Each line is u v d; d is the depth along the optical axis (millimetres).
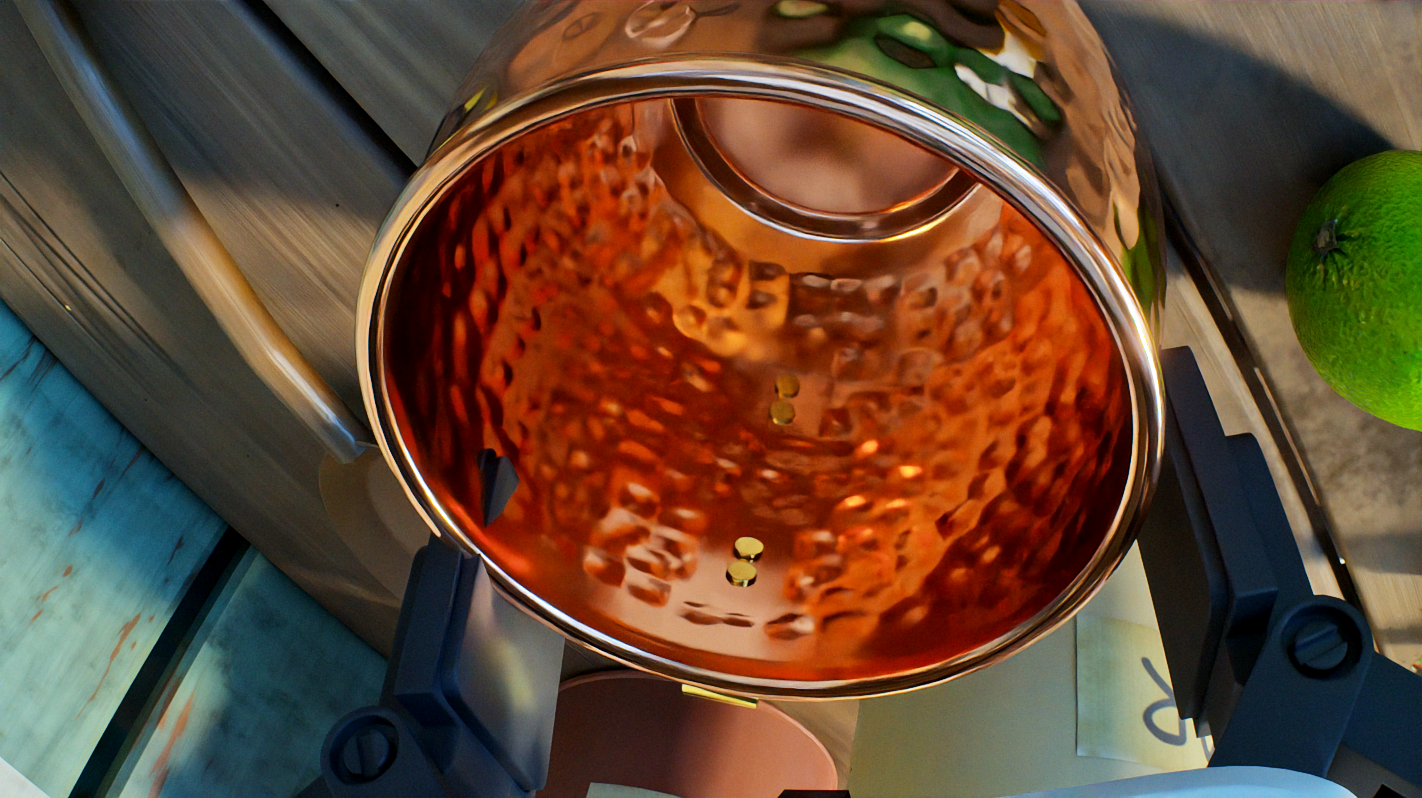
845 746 312
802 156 192
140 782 256
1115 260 89
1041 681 197
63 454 277
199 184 226
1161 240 115
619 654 138
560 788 278
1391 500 214
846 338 194
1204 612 107
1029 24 103
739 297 197
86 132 223
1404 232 138
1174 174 180
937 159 187
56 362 286
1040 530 137
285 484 288
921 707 208
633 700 295
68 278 255
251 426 275
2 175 237
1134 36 166
